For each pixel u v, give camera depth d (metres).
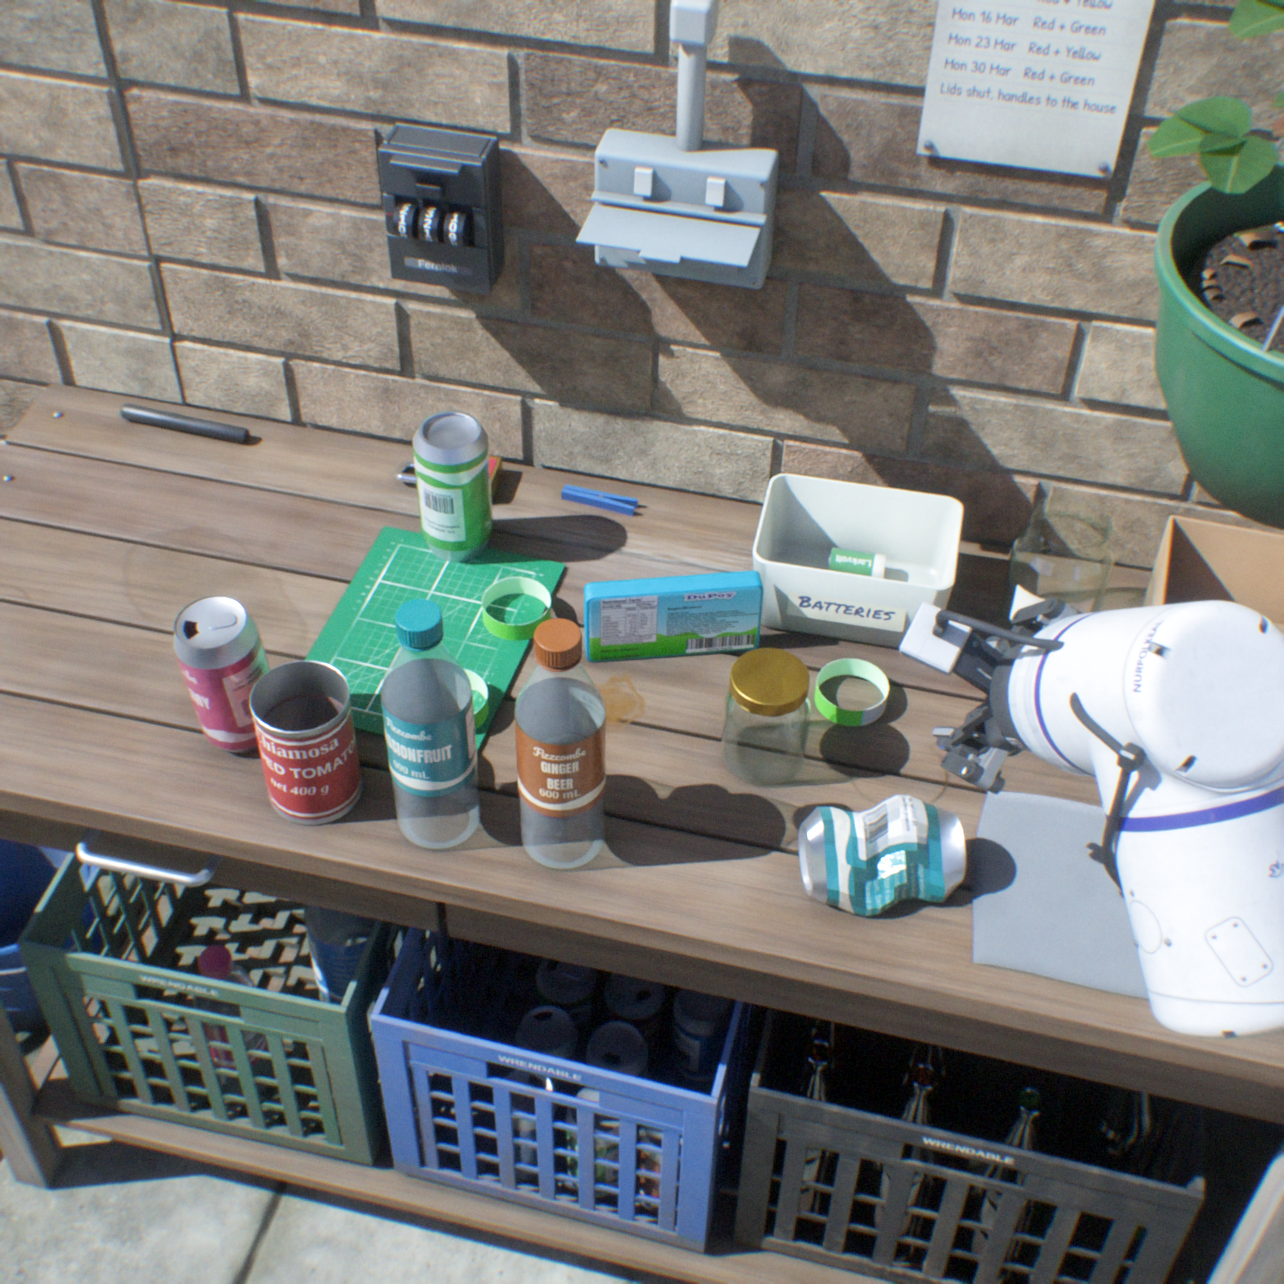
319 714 1.398
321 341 1.659
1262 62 1.264
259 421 1.740
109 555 1.601
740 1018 1.668
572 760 1.261
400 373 1.667
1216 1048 1.250
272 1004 1.677
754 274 1.425
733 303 1.513
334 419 1.725
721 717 1.467
